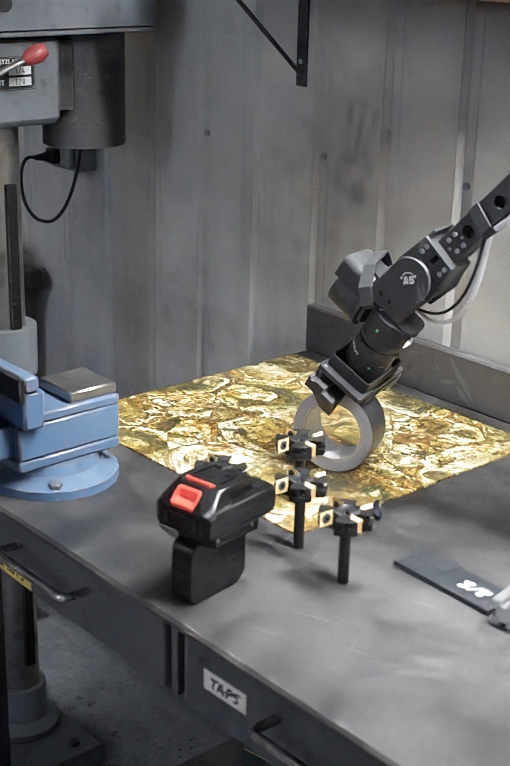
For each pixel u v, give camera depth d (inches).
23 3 80.63
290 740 49.19
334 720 45.58
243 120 87.75
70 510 61.35
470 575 55.56
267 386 78.18
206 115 91.20
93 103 87.47
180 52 91.41
